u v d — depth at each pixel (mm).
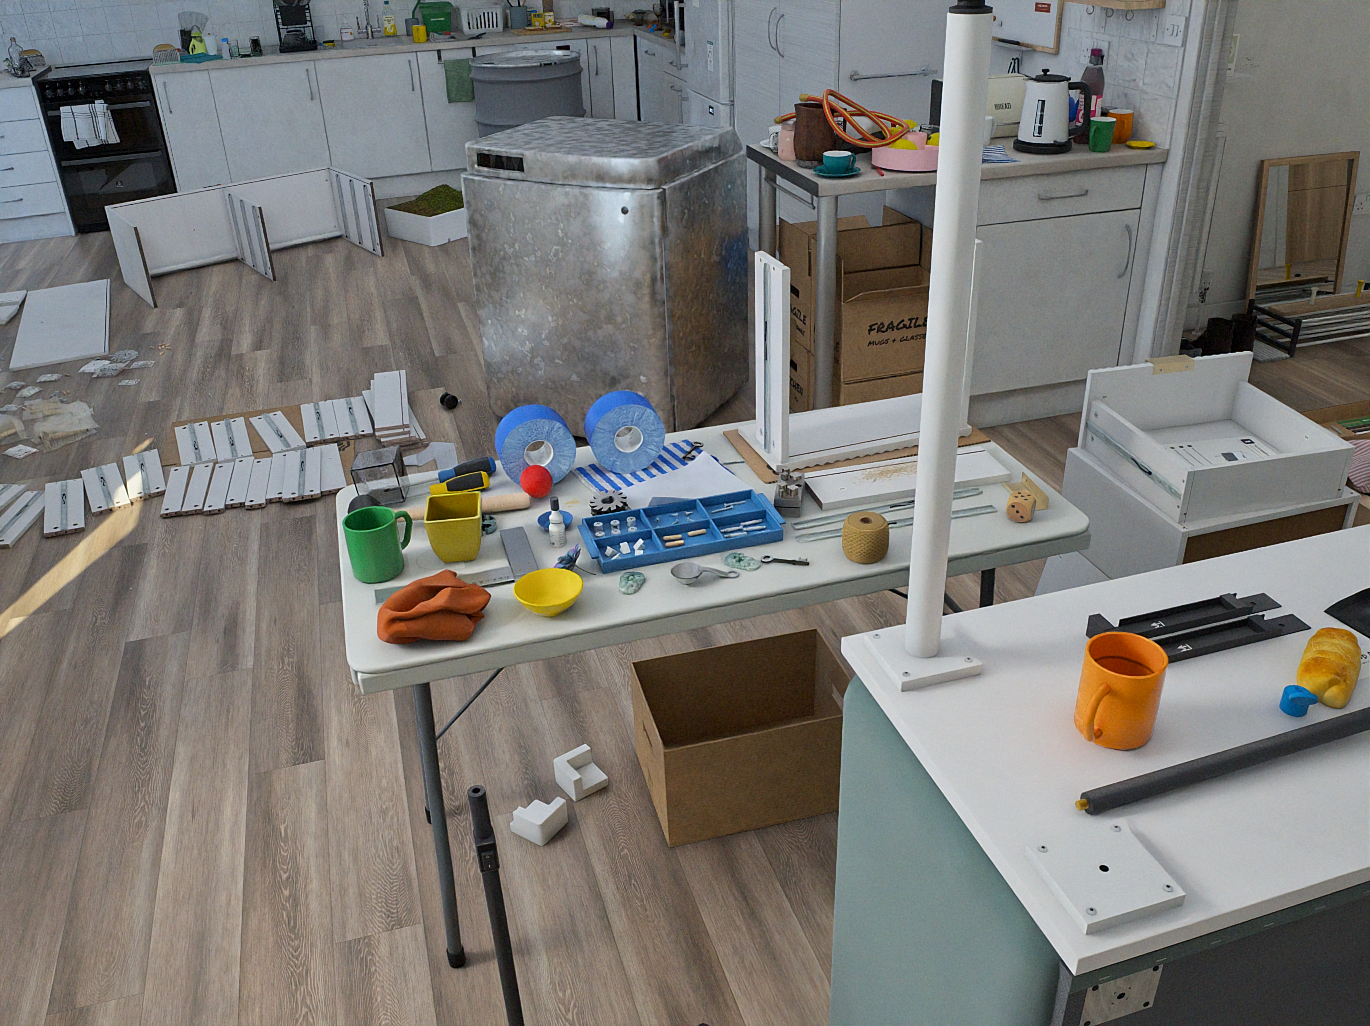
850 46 4408
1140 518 2316
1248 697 1242
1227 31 3339
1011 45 4182
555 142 3626
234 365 4716
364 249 6188
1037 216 3556
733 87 5611
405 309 5265
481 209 3684
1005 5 4259
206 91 6572
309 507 3592
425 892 2191
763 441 2106
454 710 2679
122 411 4332
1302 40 4243
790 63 4844
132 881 2234
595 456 2041
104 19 6732
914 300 3573
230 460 3884
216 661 2881
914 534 1242
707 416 4084
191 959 2063
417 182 7226
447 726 1936
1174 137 3510
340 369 4629
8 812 2414
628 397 2039
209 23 6909
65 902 2189
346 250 6185
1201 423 2567
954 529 1866
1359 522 2390
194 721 2671
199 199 5898
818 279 3464
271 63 6588
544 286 3675
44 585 3232
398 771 2498
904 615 2959
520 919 2127
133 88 6462
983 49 989
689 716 2512
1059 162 3466
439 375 4531
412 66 6838
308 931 2114
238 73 6578
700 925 2101
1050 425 3934
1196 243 3658
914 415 2207
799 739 2227
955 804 1137
